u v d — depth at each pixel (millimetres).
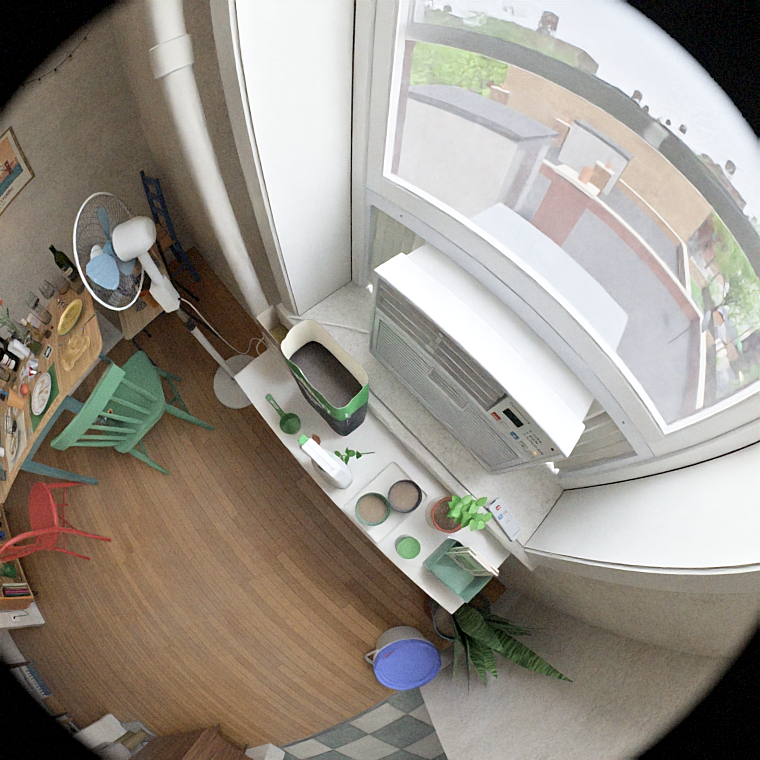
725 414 195
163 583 1150
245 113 289
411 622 1185
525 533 652
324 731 835
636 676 226
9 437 632
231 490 1397
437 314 488
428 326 520
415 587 1262
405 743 796
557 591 651
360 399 588
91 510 1234
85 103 434
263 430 1523
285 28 175
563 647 593
